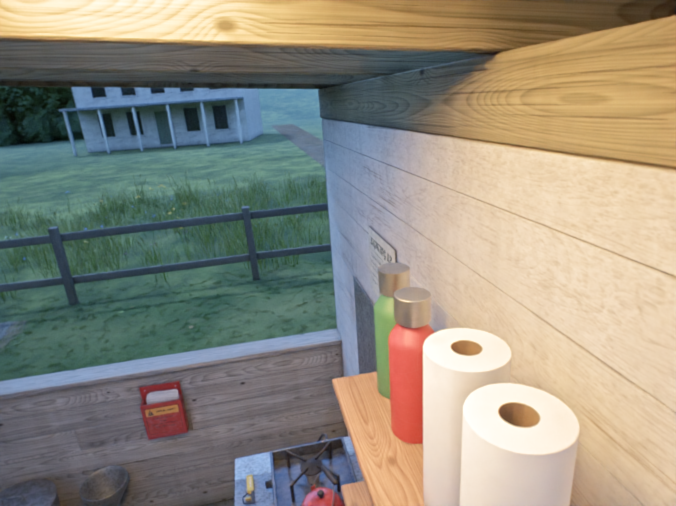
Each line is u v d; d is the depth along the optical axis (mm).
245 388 2577
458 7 678
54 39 601
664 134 454
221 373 2517
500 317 790
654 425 495
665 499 494
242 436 2678
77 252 7356
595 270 551
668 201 443
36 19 582
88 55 1103
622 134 504
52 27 588
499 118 739
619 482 560
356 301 1967
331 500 1511
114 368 2449
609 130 521
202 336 4847
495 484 458
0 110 45414
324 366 2633
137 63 1128
